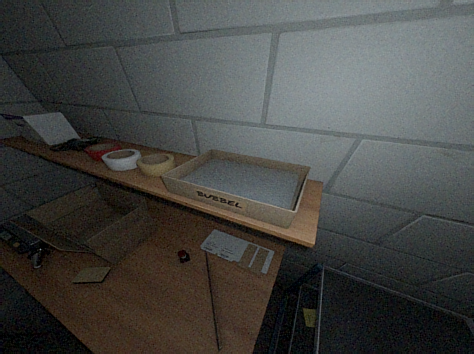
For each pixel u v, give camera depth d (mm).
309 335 722
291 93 353
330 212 538
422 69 259
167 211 969
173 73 433
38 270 659
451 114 279
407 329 522
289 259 879
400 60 261
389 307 573
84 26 445
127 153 554
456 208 375
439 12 221
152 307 557
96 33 445
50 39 525
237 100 412
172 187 386
